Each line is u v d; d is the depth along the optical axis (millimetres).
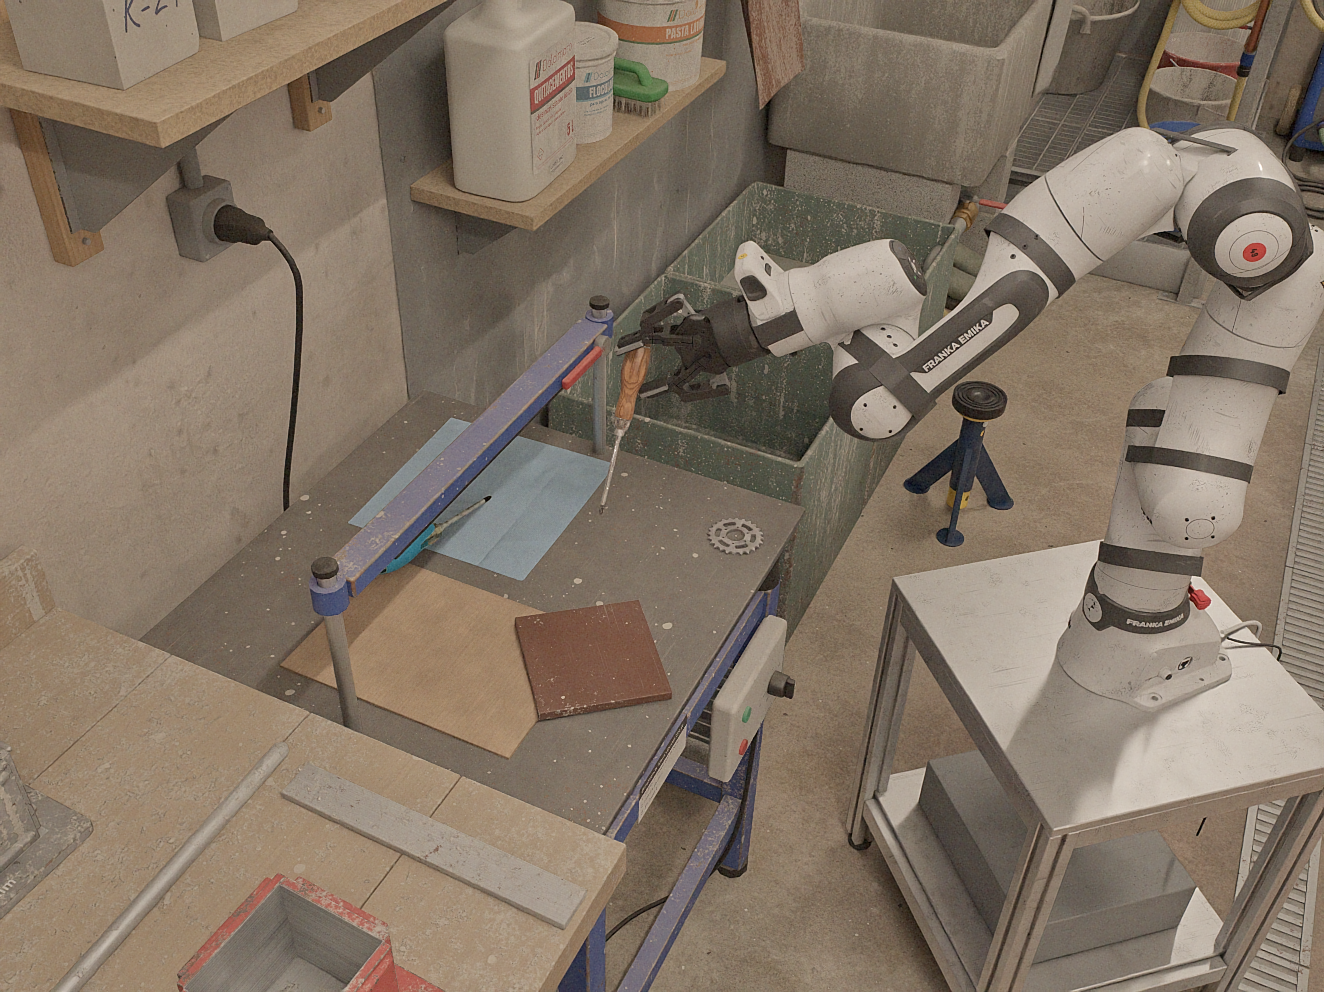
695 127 2722
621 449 2365
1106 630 1648
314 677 1457
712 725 1680
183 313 1500
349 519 1679
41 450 1368
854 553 2799
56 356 1349
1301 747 1628
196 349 1538
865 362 1395
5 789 1098
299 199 1629
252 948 1003
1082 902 1839
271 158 1560
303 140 1603
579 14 2131
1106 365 3408
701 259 2878
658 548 1649
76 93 1036
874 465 2804
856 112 2945
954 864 1996
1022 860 1607
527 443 1815
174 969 1072
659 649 1510
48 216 1274
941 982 2016
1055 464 3066
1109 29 4342
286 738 1266
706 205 2914
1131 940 1909
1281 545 2855
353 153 1701
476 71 1691
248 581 1583
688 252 2793
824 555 2594
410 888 1136
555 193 1821
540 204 1793
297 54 1120
